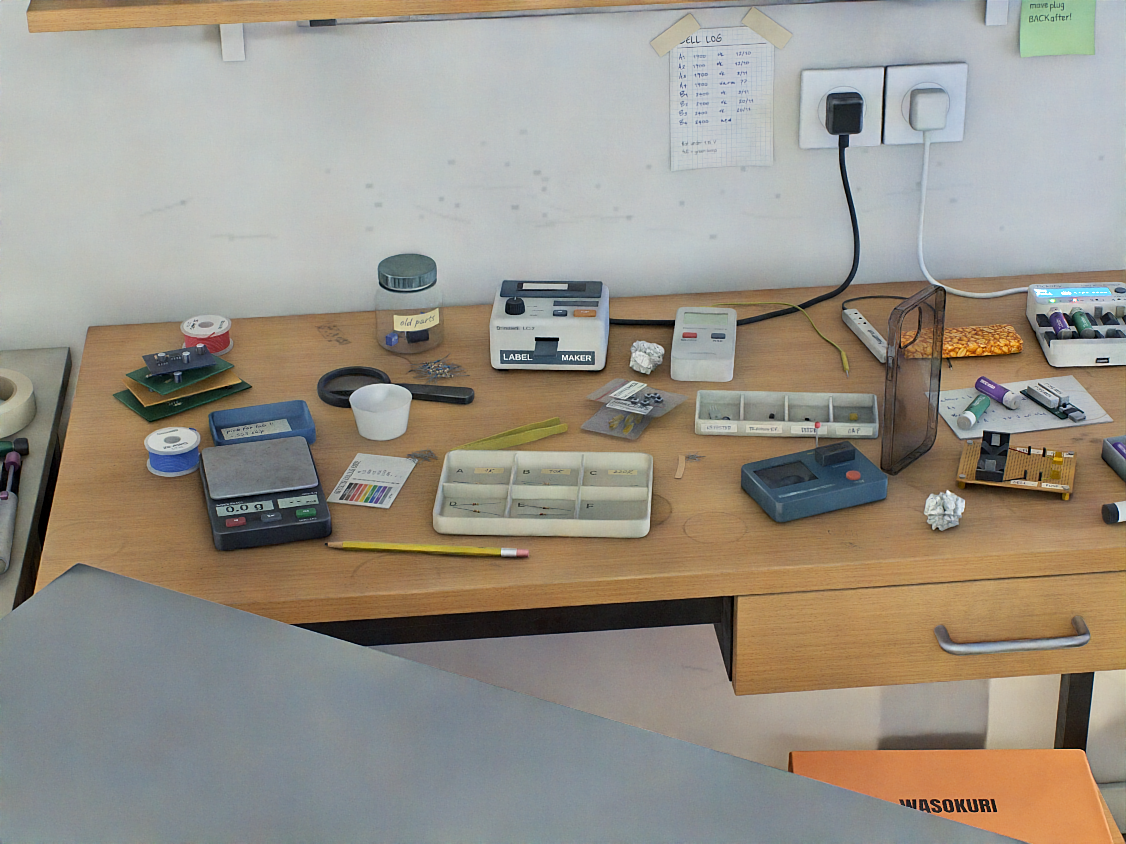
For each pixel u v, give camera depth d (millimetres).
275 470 2041
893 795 2438
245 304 2396
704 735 2707
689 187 2381
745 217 2402
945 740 2742
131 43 2256
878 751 2506
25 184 2313
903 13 2314
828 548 1957
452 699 1238
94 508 2039
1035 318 2306
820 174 2387
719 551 1956
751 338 2316
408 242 2381
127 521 2018
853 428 2121
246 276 2382
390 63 2289
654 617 1966
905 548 1955
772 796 1159
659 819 1144
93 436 2157
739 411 2170
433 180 2351
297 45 2272
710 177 2378
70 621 1313
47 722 1226
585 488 2022
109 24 2010
